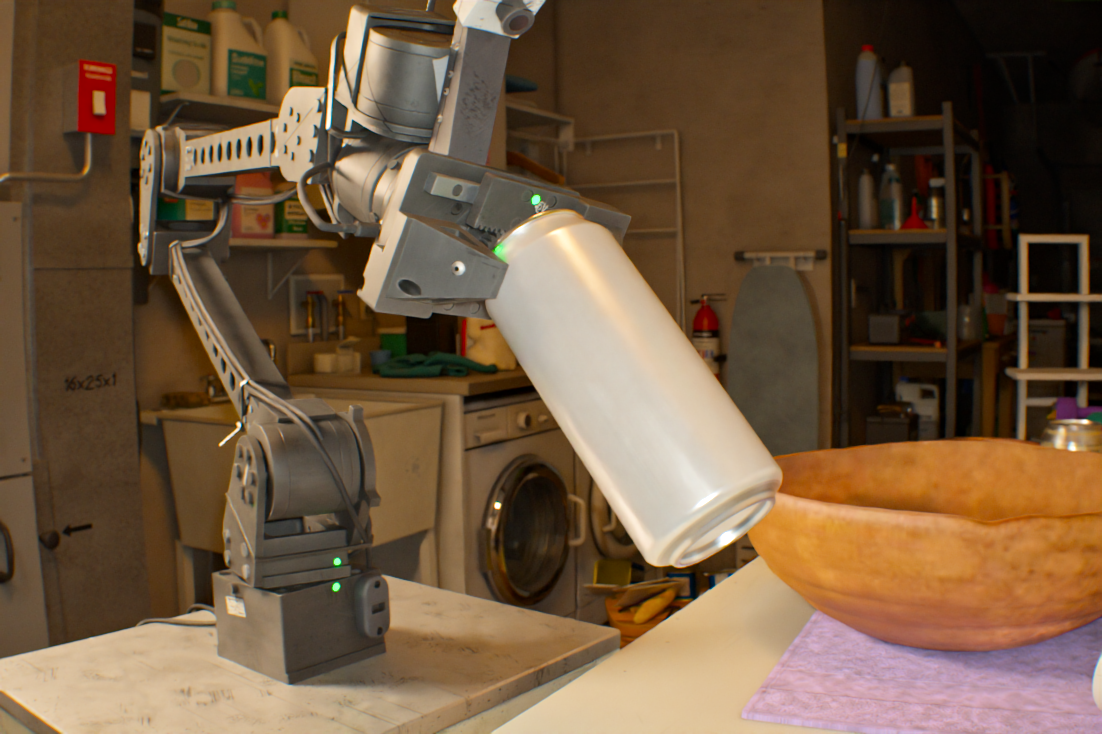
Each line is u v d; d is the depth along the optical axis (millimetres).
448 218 498
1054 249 10220
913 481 900
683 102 4146
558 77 4430
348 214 588
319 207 3028
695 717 608
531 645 795
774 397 3896
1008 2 6491
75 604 1702
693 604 837
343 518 756
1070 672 620
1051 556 578
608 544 3458
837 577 645
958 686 617
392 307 469
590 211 517
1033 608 600
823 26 3826
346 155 560
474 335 3051
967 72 6709
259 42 2778
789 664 680
